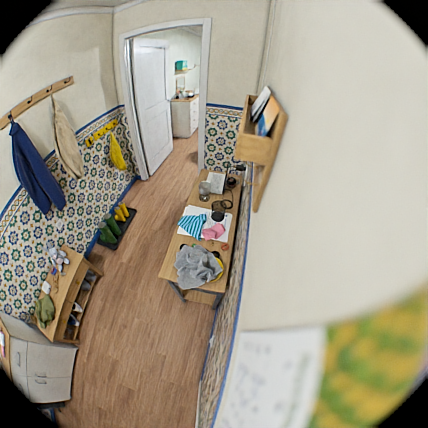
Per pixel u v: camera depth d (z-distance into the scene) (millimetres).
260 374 116
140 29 798
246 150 309
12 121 313
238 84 1245
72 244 1278
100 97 1178
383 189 53
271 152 300
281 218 222
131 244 1725
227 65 1115
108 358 896
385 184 51
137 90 1470
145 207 2082
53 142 781
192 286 767
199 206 1100
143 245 1735
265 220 319
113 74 1181
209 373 556
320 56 104
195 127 3504
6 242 456
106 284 1385
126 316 1222
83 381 600
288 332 108
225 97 1368
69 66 601
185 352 1090
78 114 998
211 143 1793
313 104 141
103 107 1287
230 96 1352
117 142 1621
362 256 62
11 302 376
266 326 168
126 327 1152
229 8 641
